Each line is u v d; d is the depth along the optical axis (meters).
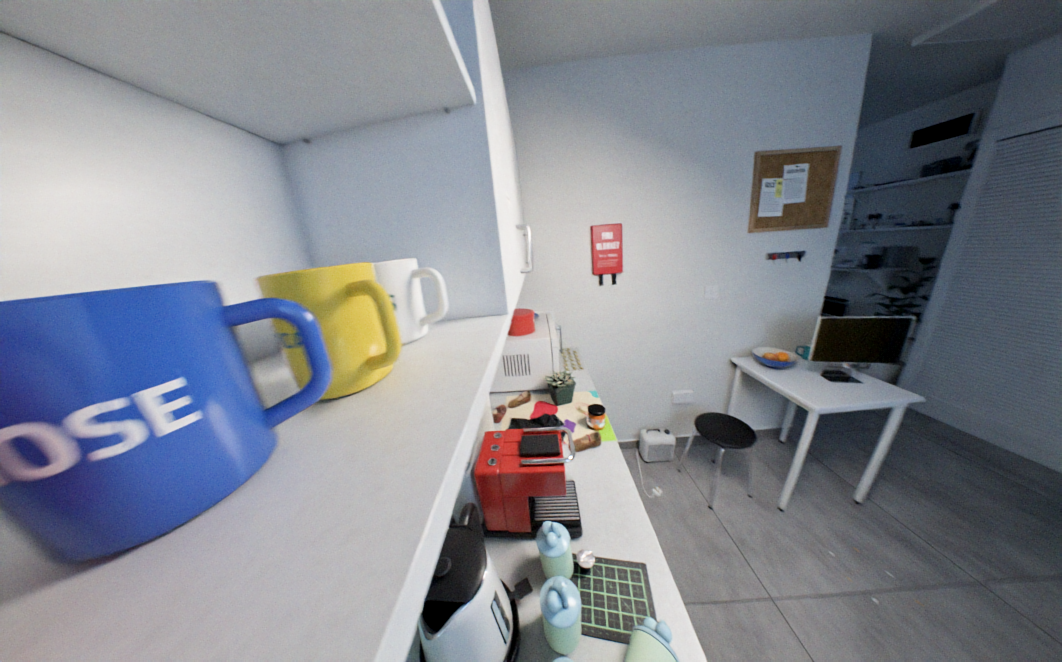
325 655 0.054
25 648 0.055
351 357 0.177
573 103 1.289
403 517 0.089
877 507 1.199
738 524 1.252
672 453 1.686
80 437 0.068
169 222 0.212
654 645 0.334
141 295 0.077
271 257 0.310
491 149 0.330
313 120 0.285
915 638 0.771
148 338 0.079
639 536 0.540
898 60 1.278
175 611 0.063
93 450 0.070
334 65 0.209
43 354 0.062
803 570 1.018
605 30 1.045
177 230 0.218
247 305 0.111
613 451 0.797
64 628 0.059
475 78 0.294
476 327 0.329
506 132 0.646
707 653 0.838
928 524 1.083
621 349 1.670
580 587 0.461
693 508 1.376
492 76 0.414
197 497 0.089
